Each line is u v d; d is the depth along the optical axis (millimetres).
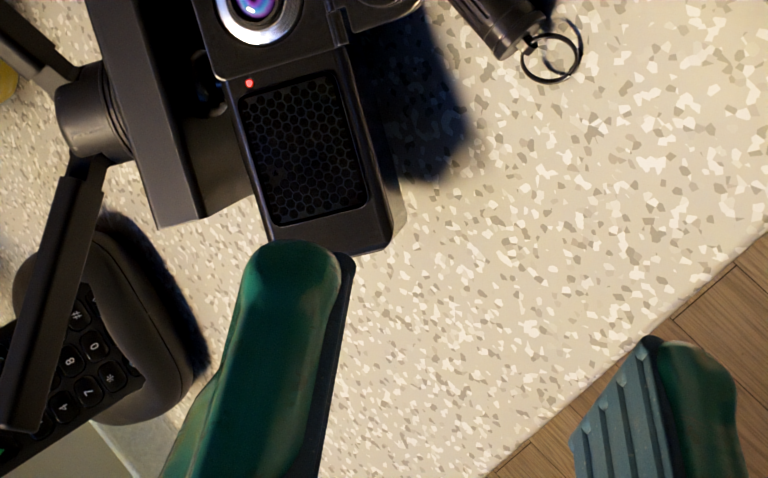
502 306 256
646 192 209
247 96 215
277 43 212
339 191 216
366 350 307
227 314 355
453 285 265
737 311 1300
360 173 214
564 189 224
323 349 103
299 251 112
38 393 226
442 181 249
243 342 101
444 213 254
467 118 233
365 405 323
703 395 113
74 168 237
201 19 213
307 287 107
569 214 226
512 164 230
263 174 219
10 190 430
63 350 346
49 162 391
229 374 98
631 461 115
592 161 215
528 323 253
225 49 213
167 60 220
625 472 115
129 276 360
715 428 111
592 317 237
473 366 276
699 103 191
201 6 212
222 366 102
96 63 235
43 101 370
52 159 388
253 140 217
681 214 206
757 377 1329
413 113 244
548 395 261
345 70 211
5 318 513
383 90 247
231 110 218
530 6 198
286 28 209
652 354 118
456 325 272
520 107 221
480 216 246
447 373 285
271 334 102
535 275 243
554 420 1647
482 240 249
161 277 375
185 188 220
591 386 1549
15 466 336
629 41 195
